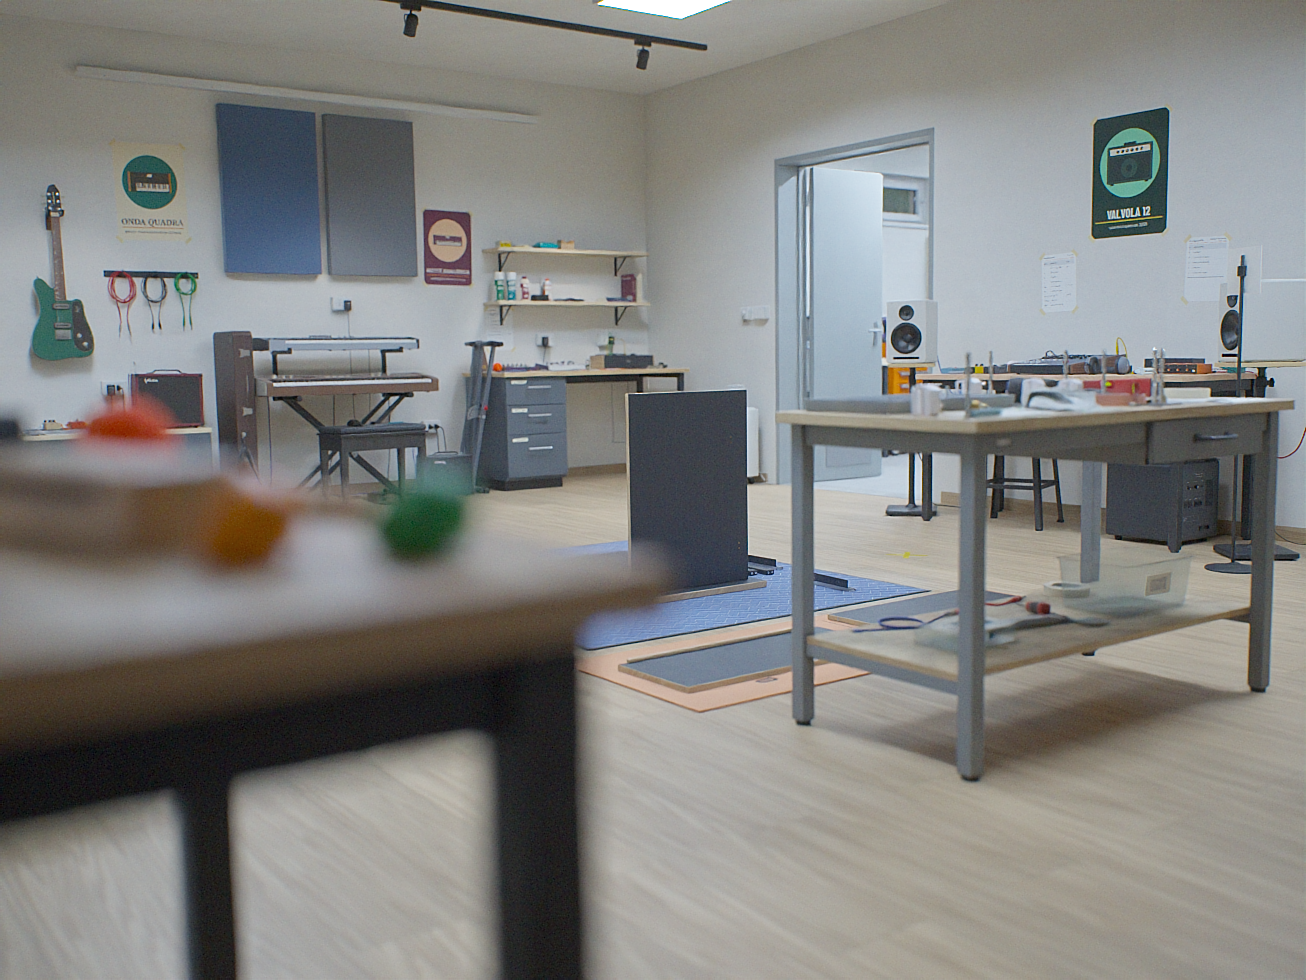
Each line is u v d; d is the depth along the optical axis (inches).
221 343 298.46
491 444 333.68
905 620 124.52
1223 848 88.95
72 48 283.04
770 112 328.03
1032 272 265.77
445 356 341.65
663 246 369.84
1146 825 93.44
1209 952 73.78
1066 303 259.52
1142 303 245.57
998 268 272.81
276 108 309.78
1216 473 226.33
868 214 344.09
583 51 317.84
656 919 79.24
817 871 86.15
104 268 290.41
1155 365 114.90
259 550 21.19
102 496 23.11
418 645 18.92
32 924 79.97
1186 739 113.64
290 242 311.75
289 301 315.84
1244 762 107.15
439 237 337.93
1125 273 248.08
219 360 300.67
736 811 97.64
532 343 356.87
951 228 282.45
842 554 219.66
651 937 76.81
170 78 293.29
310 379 303.79
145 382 284.78
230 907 39.93
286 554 21.91
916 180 446.64
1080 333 257.39
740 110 337.57
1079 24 252.26
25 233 280.43
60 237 280.54
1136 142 244.01
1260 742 112.45
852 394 345.80
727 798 100.52
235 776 18.87
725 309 348.89
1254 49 224.06
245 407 294.10
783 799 100.09
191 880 39.17
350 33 296.52
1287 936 75.61
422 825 95.79
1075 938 75.79
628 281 366.82
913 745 113.19
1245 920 77.79
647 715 123.92
